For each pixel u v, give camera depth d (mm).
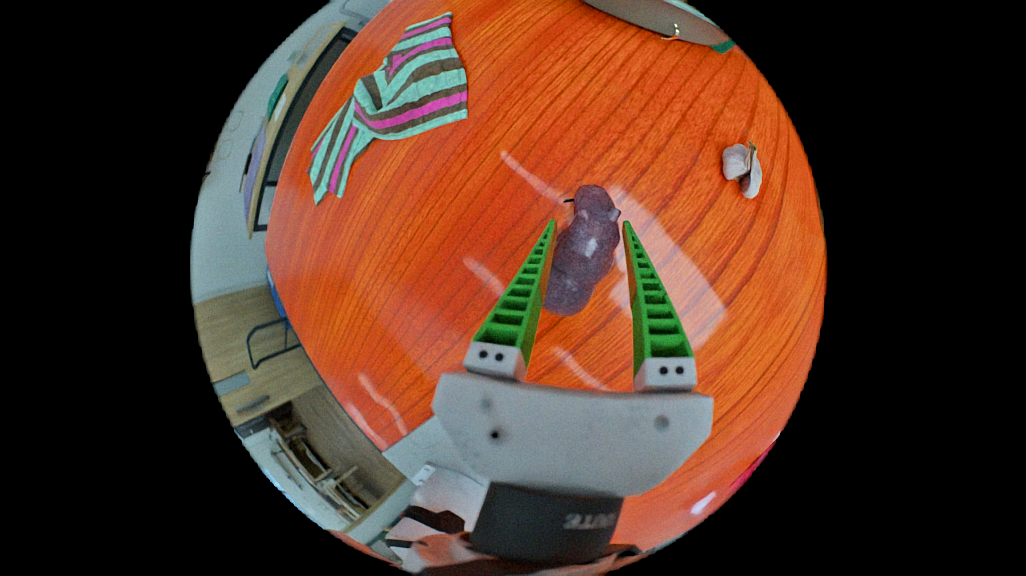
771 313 173
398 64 246
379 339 368
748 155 131
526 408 80
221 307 820
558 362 274
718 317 206
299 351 1315
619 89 209
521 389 86
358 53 325
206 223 537
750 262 184
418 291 324
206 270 656
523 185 260
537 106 242
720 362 207
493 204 274
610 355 253
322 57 487
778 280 166
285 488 1465
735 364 198
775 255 166
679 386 77
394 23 288
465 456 69
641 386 86
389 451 418
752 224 177
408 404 372
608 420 70
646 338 95
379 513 805
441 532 216
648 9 115
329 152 349
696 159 194
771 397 164
